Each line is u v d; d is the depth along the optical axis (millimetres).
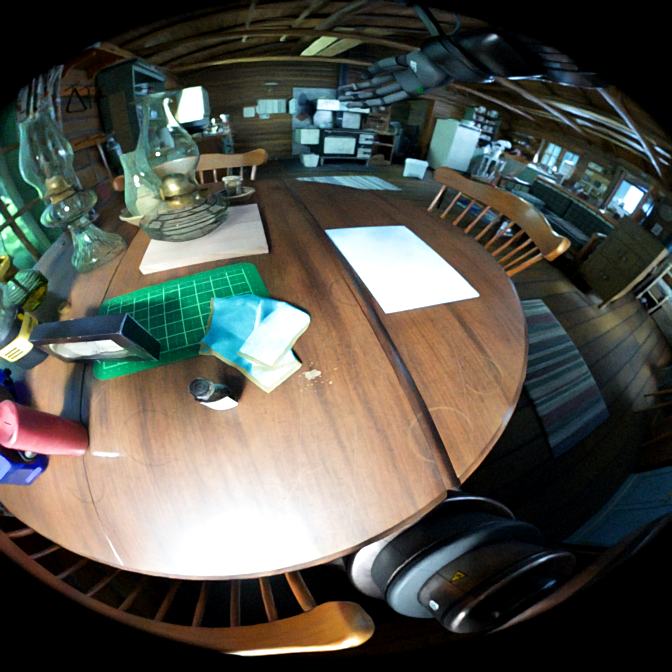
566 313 1364
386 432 234
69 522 103
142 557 103
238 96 1996
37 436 121
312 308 334
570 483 619
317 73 1735
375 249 423
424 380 273
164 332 297
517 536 176
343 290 358
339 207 543
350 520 171
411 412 249
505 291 383
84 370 254
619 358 1113
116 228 499
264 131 2826
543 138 2212
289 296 346
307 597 84
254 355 270
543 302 1411
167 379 259
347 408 251
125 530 127
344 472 206
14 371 228
